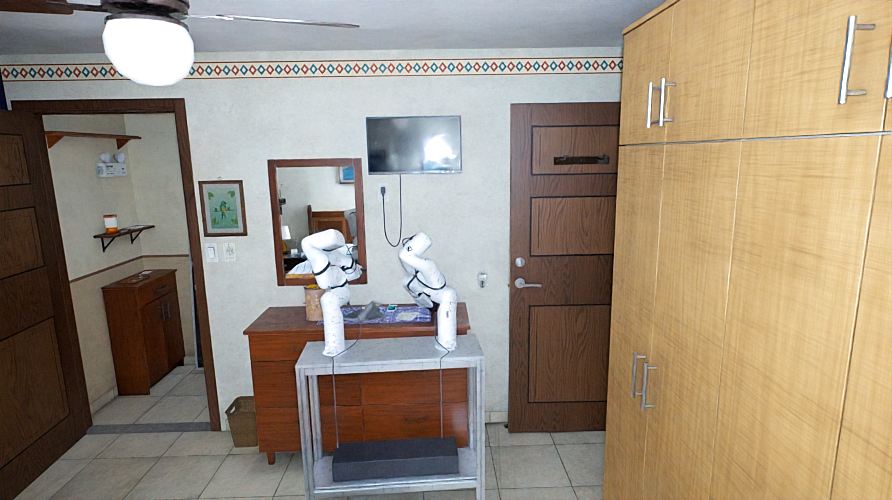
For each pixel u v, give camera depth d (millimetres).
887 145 750
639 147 1652
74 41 2574
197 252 3091
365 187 3057
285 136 2988
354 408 2845
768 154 1017
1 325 2633
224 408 3304
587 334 3106
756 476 1078
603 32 2577
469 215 3107
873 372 783
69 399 3145
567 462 2926
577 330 3100
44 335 2946
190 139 2977
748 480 1106
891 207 746
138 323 3741
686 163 1347
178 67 1259
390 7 2076
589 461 2932
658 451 1558
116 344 3767
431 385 2831
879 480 776
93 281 3614
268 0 1956
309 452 2448
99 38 2520
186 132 2956
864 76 787
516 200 2945
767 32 1012
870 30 775
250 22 2270
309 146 3003
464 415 2871
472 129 3010
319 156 3015
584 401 3193
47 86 2899
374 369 2398
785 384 982
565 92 2984
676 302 1420
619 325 1868
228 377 3264
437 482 2551
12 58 2866
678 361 1416
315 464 2717
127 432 3329
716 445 1231
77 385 3226
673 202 1425
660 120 1412
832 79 850
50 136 3201
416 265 2346
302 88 2939
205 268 3125
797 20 928
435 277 2401
